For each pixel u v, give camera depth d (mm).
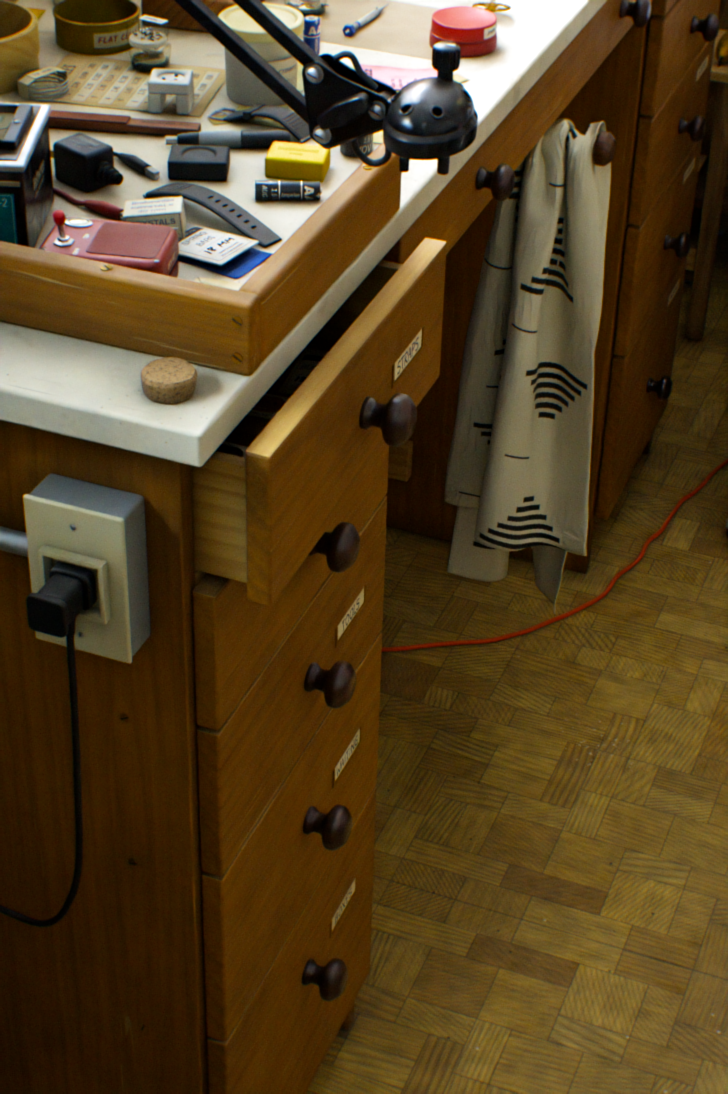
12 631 1377
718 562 2692
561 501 2120
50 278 1268
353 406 1353
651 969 2073
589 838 2236
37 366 1257
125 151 1538
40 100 1613
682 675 2485
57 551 1266
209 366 1259
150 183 1490
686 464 2897
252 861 1506
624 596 2622
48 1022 1608
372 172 1391
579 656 2512
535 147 1914
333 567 1444
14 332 1294
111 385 1240
